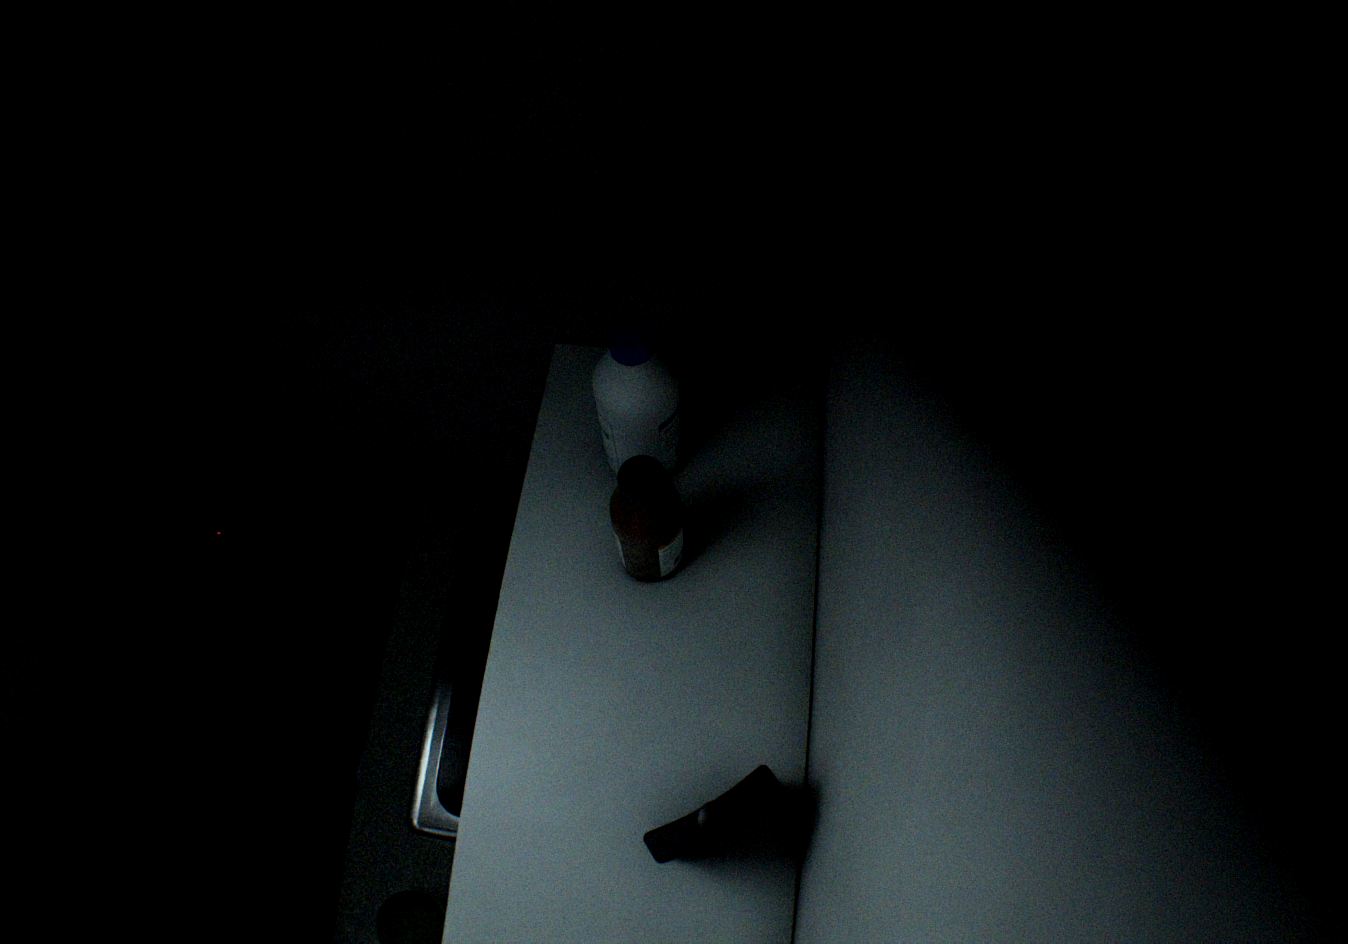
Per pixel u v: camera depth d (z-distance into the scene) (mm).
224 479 1349
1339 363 87
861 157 563
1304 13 92
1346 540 84
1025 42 217
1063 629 177
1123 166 156
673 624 634
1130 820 130
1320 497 90
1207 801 107
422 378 940
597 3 459
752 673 616
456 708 1103
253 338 881
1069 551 179
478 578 1178
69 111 538
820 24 458
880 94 505
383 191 639
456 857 547
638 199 633
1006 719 206
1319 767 83
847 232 642
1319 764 83
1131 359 153
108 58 489
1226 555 113
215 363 944
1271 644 98
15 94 522
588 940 522
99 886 1671
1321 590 88
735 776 580
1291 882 83
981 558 246
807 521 676
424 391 970
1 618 1166
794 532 671
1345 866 75
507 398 967
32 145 575
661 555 591
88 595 1349
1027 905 167
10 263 747
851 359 576
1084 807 150
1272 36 99
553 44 492
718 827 438
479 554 1189
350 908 945
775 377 743
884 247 468
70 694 1290
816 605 645
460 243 701
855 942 337
